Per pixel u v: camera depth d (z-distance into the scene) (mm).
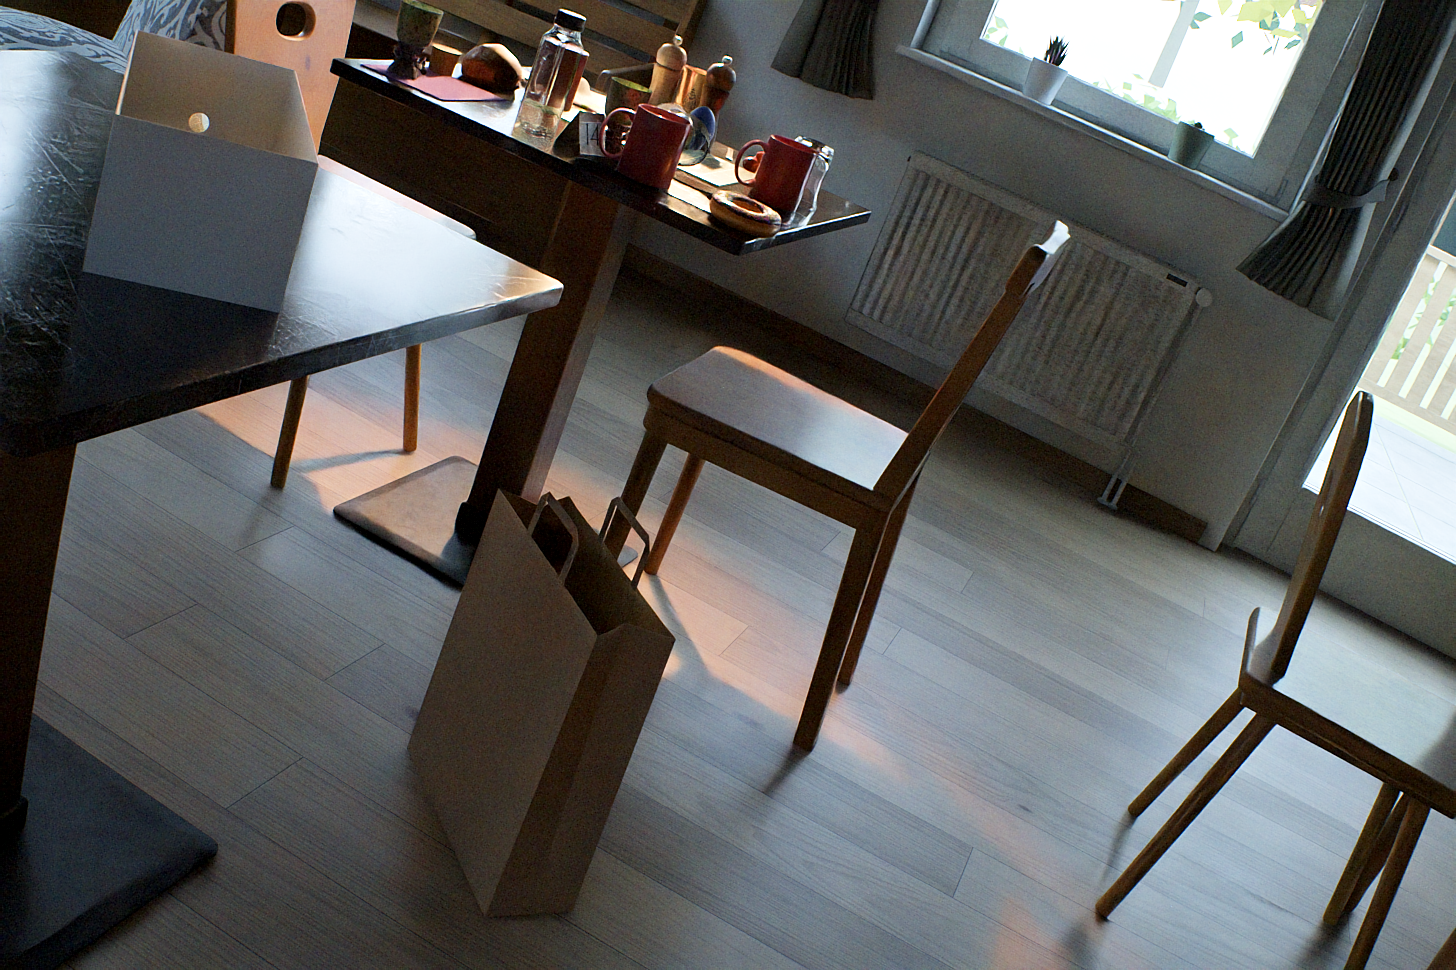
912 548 3222
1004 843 2216
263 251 1025
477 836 1687
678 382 2199
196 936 1454
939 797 2275
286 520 2315
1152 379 3932
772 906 1866
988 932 1983
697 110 2351
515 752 1628
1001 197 3960
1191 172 3806
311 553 2251
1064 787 2455
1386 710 2042
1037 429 4195
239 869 1569
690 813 1992
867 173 4191
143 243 994
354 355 1069
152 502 2208
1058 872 2194
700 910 1806
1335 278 3686
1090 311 3948
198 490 2295
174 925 1456
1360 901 2454
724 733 2218
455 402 3023
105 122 1338
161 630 1917
